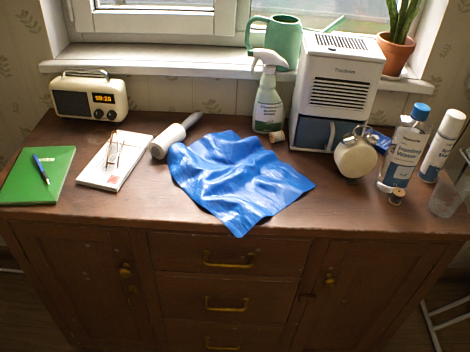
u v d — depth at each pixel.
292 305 1.040
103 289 1.016
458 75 1.018
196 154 0.956
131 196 0.835
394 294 1.007
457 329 1.502
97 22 1.044
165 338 1.213
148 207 0.812
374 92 0.855
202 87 1.079
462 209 0.853
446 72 1.014
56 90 0.978
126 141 0.971
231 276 0.944
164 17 1.035
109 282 0.991
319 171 0.935
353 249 0.861
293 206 0.836
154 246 0.870
